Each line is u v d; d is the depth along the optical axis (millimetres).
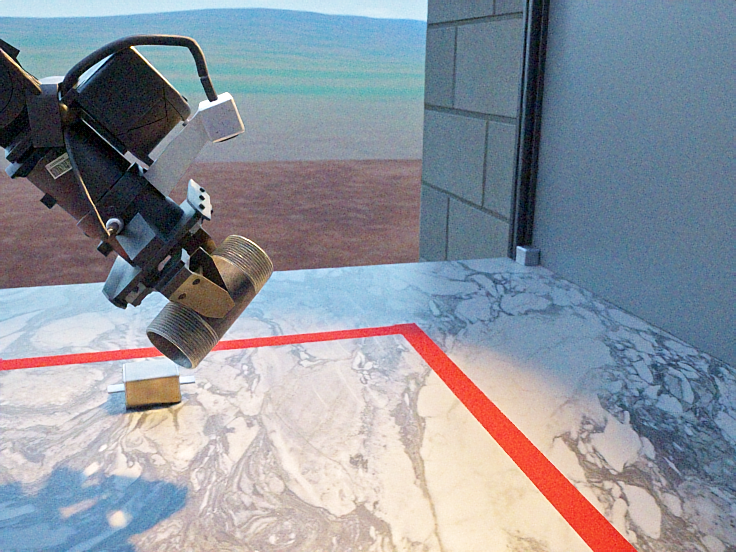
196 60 498
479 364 783
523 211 1181
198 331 524
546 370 769
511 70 1406
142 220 495
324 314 934
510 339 857
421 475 568
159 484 550
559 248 1118
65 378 733
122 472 565
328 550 478
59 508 517
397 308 961
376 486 552
